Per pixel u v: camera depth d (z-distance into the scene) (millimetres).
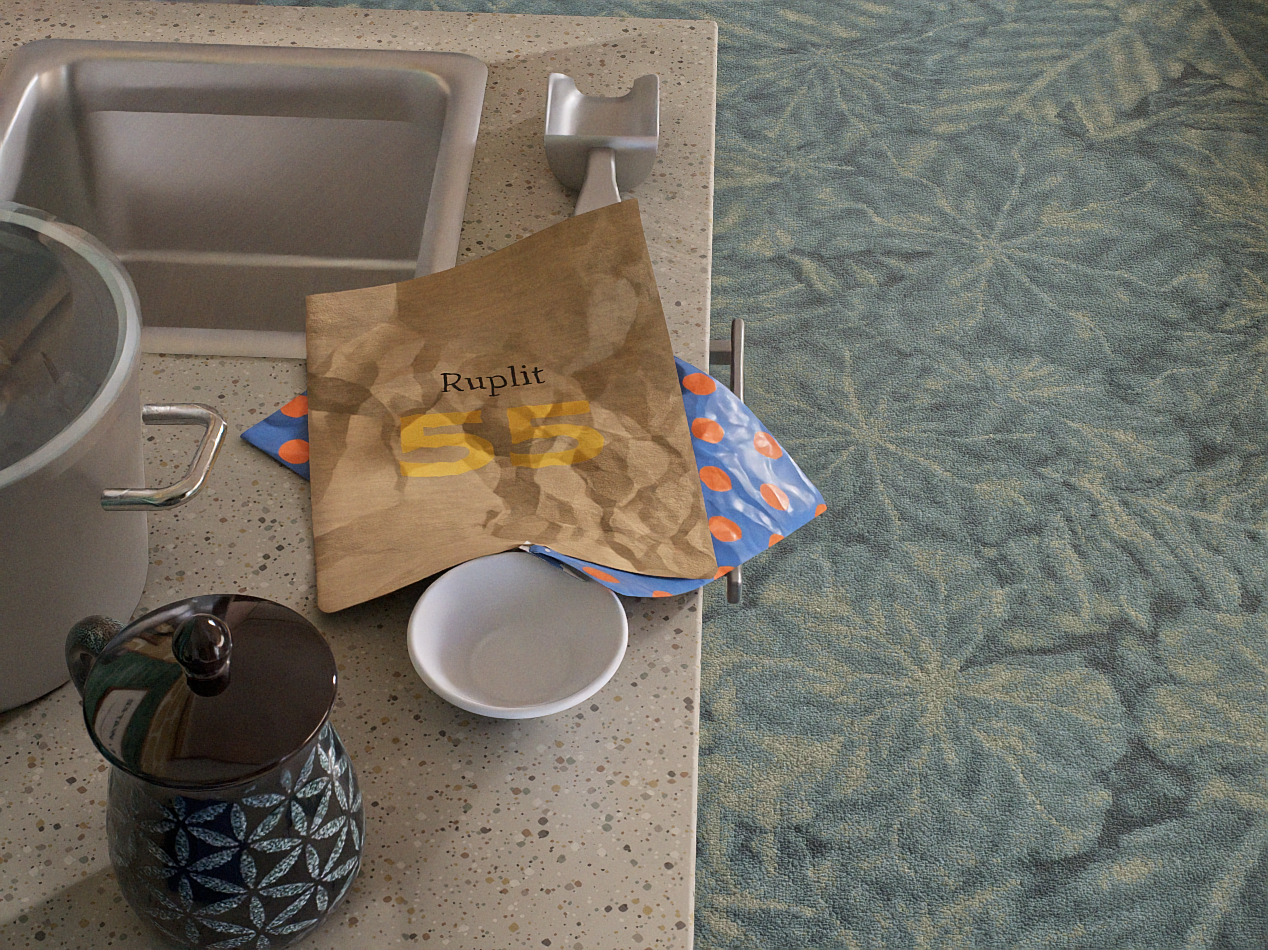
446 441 923
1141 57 2842
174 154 1191
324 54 1151
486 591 838
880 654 2052
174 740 660
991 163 2657
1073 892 1851
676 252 1028
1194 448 2274
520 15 1186
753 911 1832
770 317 2428
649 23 1181
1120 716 1998
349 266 1234
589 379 950
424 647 809
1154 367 2371
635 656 836
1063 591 2116
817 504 939
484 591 838
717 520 895
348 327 978
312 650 691
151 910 706
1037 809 1917
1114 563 2146
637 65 1150
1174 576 2133
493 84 1134
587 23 1181
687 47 1164
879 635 2070
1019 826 1902
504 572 840
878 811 1913
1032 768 1951
